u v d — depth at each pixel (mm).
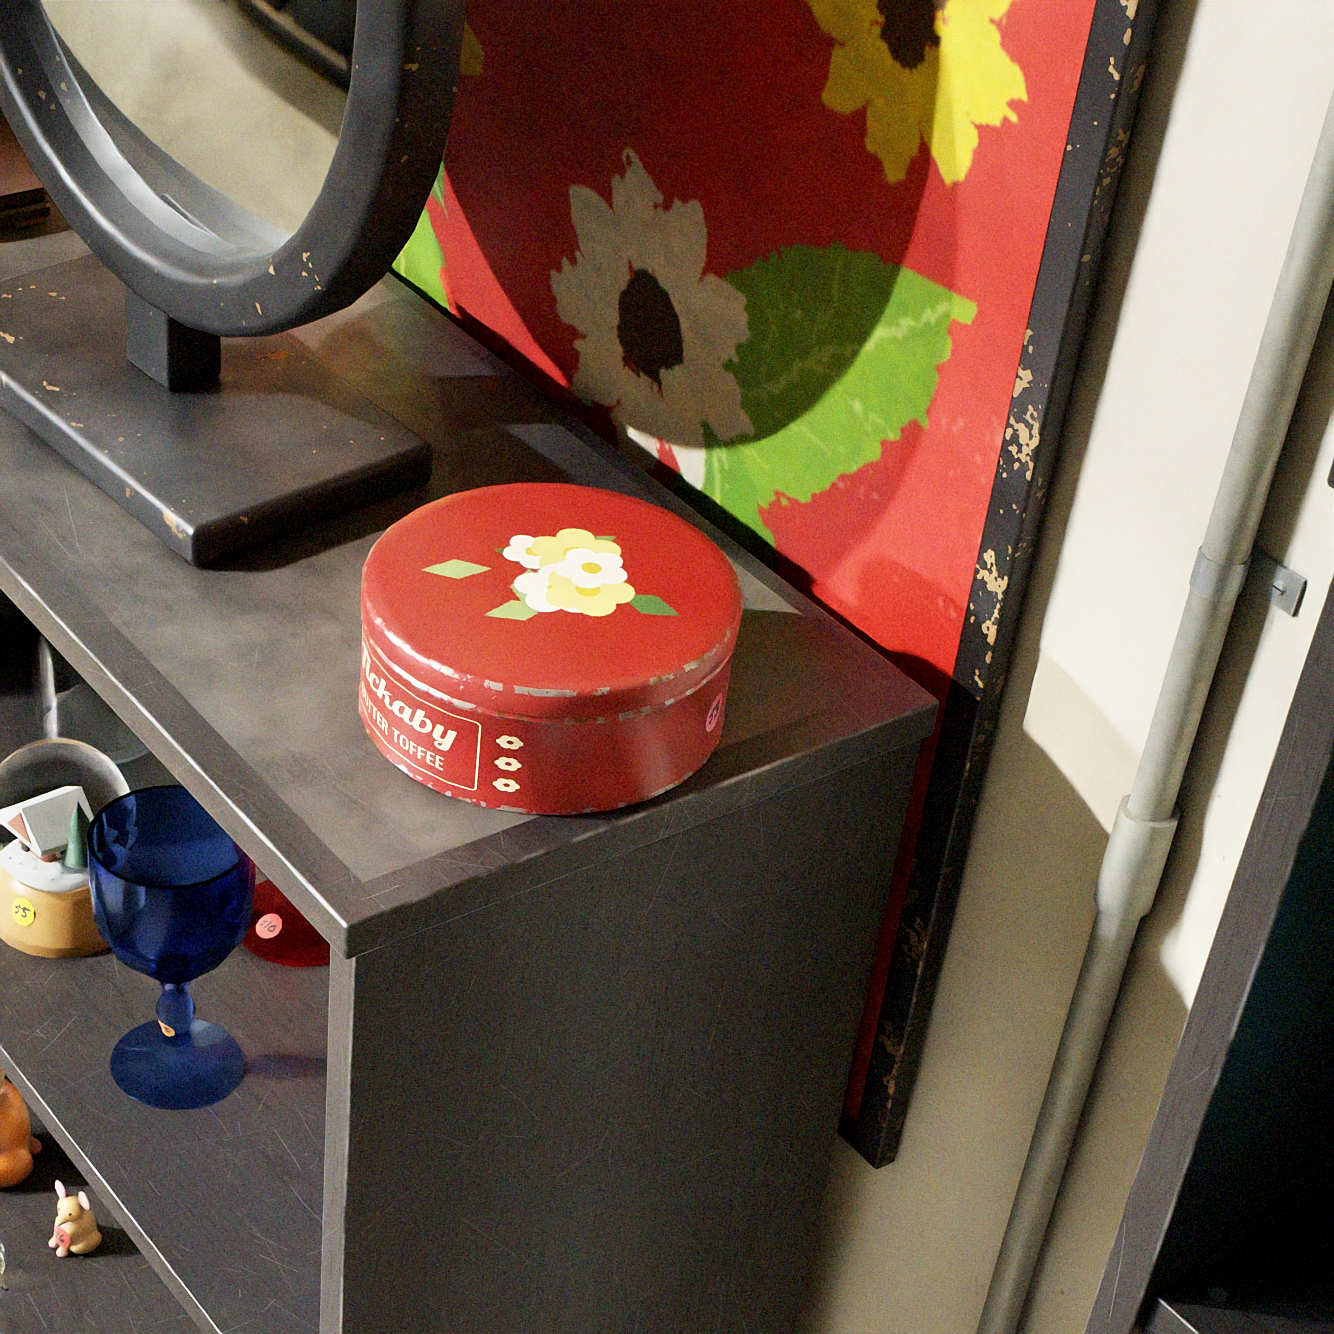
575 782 1126
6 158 1497
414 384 1386
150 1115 1558
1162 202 1038
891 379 1180
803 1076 1344
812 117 1162
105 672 1210
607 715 1104
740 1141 1352
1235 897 833
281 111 1164
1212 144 1007
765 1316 1476
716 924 1226
